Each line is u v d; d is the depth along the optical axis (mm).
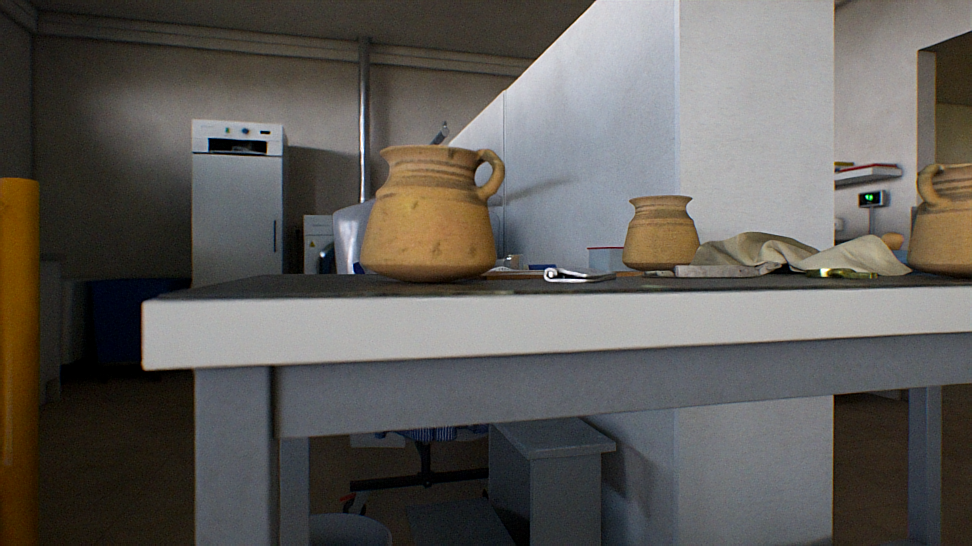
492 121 2488
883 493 2120
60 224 4609
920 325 441
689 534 1137
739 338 397
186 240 4852
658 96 1208
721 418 1156
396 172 468
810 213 1215
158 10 4516
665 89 1183
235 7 4459
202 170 4212
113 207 4708
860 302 425
